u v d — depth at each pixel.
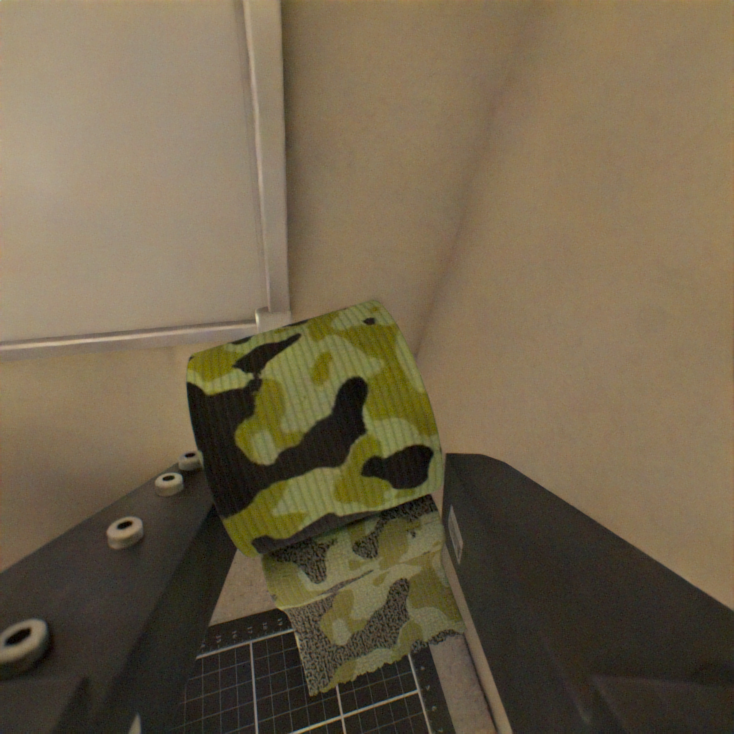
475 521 0.093
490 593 0.083
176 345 0.269
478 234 0.225
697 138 0.114
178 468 0.110
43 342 0.226
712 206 0.112
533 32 0.170
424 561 0.131
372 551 0.115
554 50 0.160
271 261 0.216
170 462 0.375
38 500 0.376
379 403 0.092
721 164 0.109
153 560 0.077
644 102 0.127
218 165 0.178
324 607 0.129
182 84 0.154
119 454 0.349
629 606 0.068
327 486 0.092
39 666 0.058
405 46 0.171
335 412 0.091
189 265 0.212
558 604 0.068
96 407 0.298
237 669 0.270
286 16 0.156
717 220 0.111
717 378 0.115
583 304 0.158
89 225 0.186
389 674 0.275
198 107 0.161
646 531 0.143
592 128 0.146
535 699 0.064
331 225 0.227
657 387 0.132
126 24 0.139
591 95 0.145
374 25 0.164
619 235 0.140
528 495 0.099
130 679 0.059
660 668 0.059
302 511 0.093
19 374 0.260
